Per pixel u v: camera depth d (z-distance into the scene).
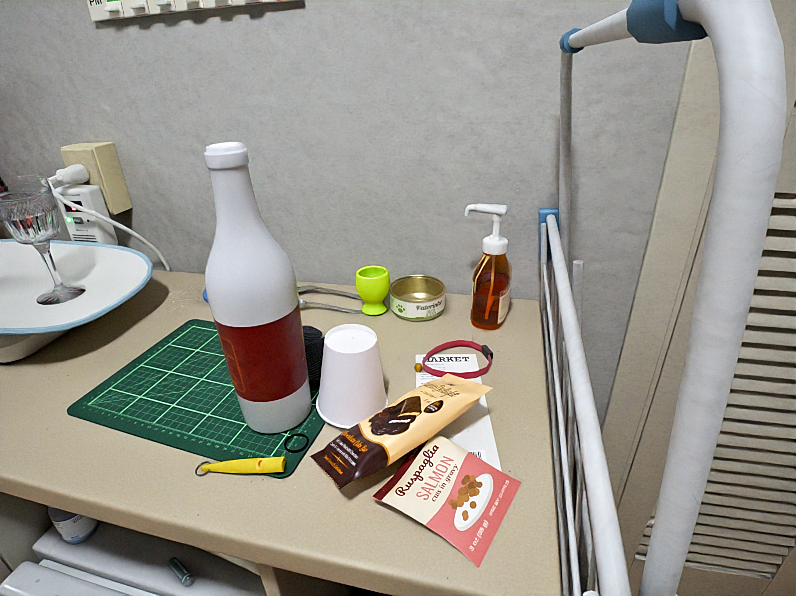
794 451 0.738
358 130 0.661
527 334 0.618
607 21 0.239
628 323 0.690
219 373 0.556
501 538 0.355
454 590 0.323
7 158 0.844
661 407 0.757
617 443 0.795
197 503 0.392
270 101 0.672
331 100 0.650
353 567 0.340
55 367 0.582
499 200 0.660
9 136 0.819
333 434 0.463
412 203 0.694
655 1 0.137
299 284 0.783
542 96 0.583
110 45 0.690
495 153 0.630
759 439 0.752
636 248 0.644
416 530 0.364
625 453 0.801
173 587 0.594
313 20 0.606
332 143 0.680
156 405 0.505
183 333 0.643
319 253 0.775
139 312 0.711
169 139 0.742
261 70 0.654
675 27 0.132
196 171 0.758
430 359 0.574
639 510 0.876
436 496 0.375
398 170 0.675
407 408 0.441
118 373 0.561
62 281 0.705
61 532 0.635
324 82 0.641
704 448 0.138
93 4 0.655
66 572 0.627
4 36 0.725
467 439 0.450
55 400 0.522
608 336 0.717
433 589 0.328
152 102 0.718
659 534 0.163
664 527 0.159
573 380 0.306
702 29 0.130
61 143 0.798
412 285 0.719
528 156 0.622
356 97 0.640
